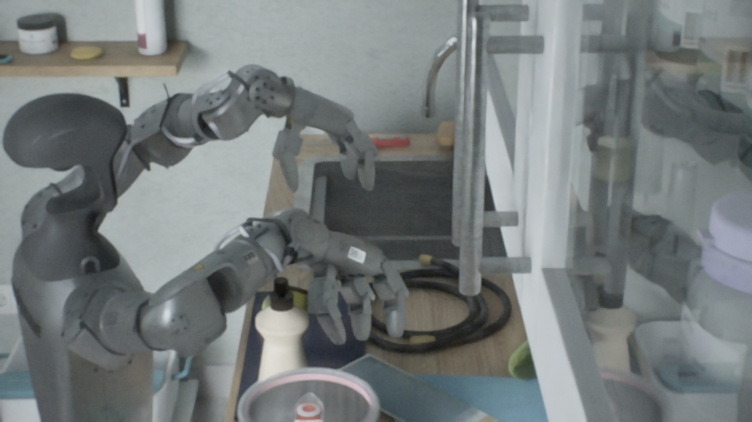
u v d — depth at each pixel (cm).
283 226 134.1
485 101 63.6
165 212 301.6
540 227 64.1
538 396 159.0
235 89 147.5
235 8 280.6
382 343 169.6
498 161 84.6
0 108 289.9
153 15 268.5
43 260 142.6
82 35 282.8
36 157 136.3
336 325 140.2
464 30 68.3
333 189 237.1
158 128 151.7
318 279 141.0
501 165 82.7
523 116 70.8
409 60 286.3
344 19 282.0
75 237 143.8
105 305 131.4
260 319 151.5
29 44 272.0
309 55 285.5
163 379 306.2
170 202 300.5
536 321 66.1
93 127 138.2
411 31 283.4
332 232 140.3
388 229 240.1
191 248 305.8
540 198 64.1
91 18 281.2
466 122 64.1
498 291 183.5
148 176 297.6
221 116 146.0
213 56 285.3
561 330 58.5
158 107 155.1
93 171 148.9
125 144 157.8
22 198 299.6
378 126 293.0
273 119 291.9
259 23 282.2
